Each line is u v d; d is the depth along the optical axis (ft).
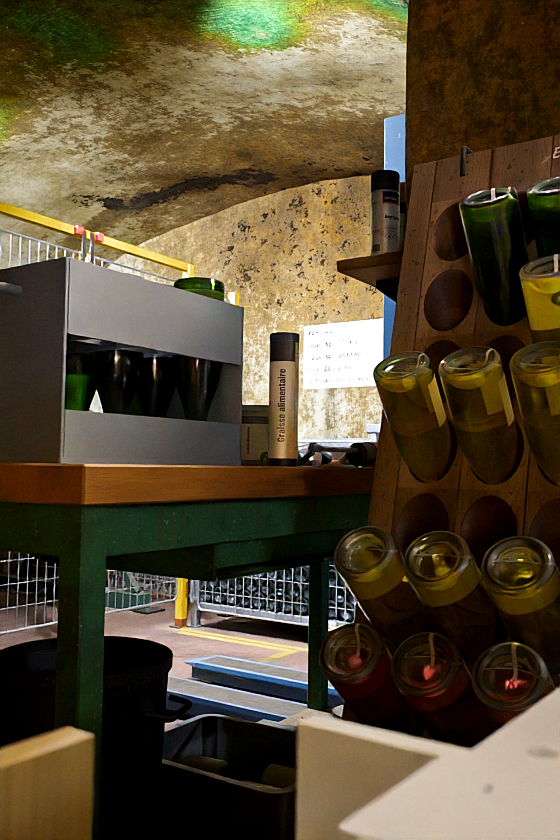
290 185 17.984
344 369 17.071
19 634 13.824
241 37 11.209
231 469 3.909
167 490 3.525
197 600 14.557
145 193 18.066
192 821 4.919
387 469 4.350
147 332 3.871
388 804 0.925
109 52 12.105
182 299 4.089
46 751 1.090
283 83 12.762
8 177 16.480
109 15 11.060
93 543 3.334
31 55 12.307
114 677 3.862
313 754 1.200
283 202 18.255
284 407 4.622
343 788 1.167
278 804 4.596
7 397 3.627
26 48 12.109
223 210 19.249
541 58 4.950
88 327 3.559
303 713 7.301
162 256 14.371
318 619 7.458
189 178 17.447
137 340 3.813
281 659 12.314
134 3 10.692
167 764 4.954
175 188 17.960
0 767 1.032
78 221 18.970
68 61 12.455
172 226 19.952
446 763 1.057
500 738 1.156
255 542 4.644
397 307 4.650
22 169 16.302
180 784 4.961
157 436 3.913
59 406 3.430
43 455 3.468
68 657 3.291
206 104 14.001
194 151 16.198
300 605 13.348
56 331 3.469
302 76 12.365
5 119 14.242
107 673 4.678
